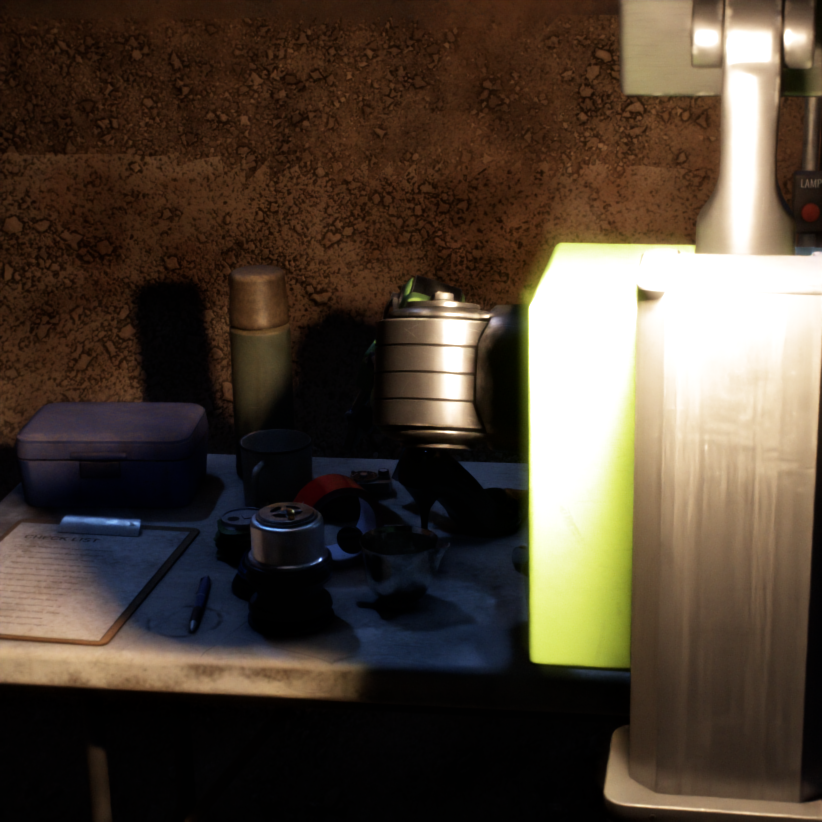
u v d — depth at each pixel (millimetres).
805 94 1324
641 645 1200
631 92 1345
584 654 1312
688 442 1140
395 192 2880
